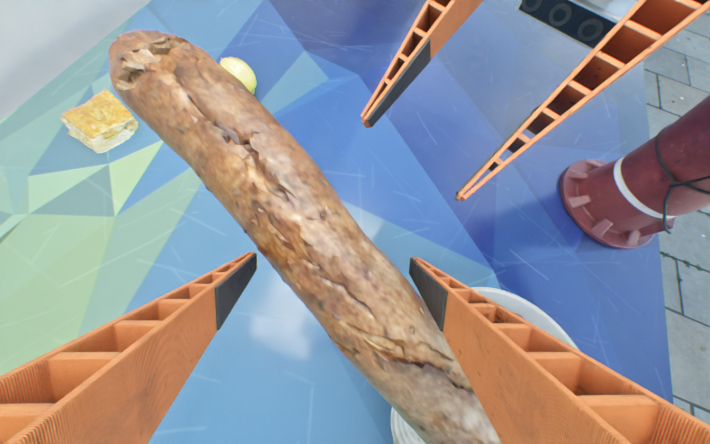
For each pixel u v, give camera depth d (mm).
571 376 61
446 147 573
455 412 111
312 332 409
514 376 61
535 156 590
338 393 382
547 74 701
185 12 642
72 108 471
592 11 185
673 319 1445
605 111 671
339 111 578
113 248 423
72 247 417
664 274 1544
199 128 120
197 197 470
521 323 76
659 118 2055
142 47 132
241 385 374
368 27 694
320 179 130
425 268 123
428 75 651
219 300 93
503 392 65
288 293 426
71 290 395
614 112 673
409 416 117
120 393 51
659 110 2091
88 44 648
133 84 131
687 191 404
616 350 448
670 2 91
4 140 472
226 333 396
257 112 129
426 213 507
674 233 1661
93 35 650
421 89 630
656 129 2004
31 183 448
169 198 464
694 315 1467
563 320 458
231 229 455
